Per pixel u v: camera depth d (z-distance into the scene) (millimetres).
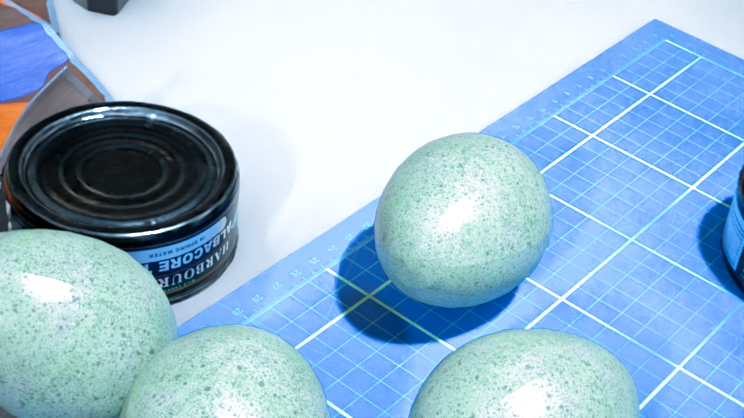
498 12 658
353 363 450
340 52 613
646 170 558
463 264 432
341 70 601
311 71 597
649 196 544
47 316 370
